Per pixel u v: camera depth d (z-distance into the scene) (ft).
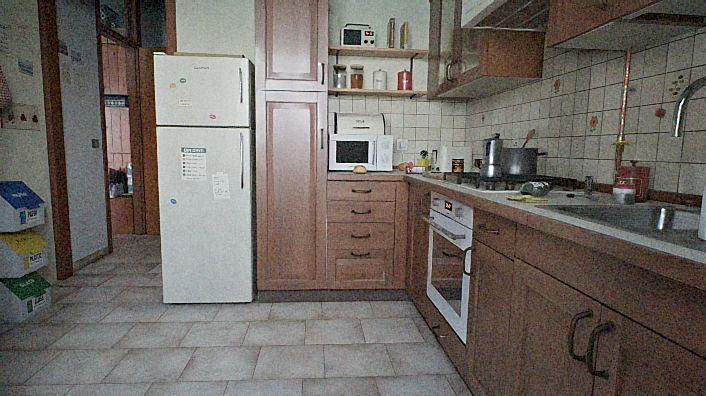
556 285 3.478
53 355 6.740
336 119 9.617
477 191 5.457
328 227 8.921
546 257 3.630
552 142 6.836
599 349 2.942
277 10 8.275
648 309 2.511
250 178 8.580
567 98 6.433
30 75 9.387
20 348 6.943
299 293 9.273
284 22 8.316
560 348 3.418
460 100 10.651
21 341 7.191
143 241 14.917
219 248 8.667
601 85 5.664
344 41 9.867
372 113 10.096
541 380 3.698
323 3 8.328
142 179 15.765
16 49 8.956
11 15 8.790
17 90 9.003
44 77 9.836
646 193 4.536
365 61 10.440
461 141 10.842
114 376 6.168
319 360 6.761
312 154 8.710
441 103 10.659
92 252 12.151
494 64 7.069
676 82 4.475
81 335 7.473
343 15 10.254
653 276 2.476
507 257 4.389
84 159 11.693
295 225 8.859
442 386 6.073
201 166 8.421
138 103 15.404
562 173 6.557
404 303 9.348
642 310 2.558
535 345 3.805
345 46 9.680
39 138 9.751
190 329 7.817
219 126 8.441
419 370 6.507
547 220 3.343
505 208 4.082
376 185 8.892
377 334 7.754
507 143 8.441
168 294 8.700
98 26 12.290
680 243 2.419
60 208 10.338
